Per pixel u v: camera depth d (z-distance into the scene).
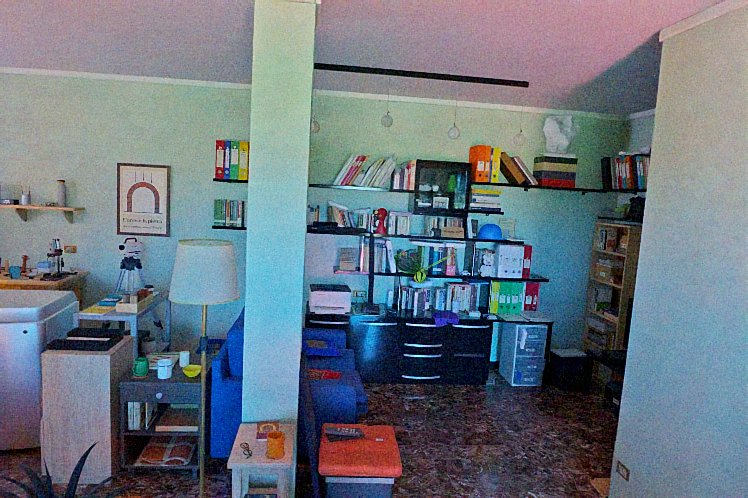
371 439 2.901
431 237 4.906
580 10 2.507
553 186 4.976
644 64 3.371
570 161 5.006
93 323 4.975
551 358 5.089
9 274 4.468
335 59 3.756
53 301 3.352
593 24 2.690
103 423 2.916
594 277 5.318
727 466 2.153
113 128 4.776
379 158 5.078
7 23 3.250
